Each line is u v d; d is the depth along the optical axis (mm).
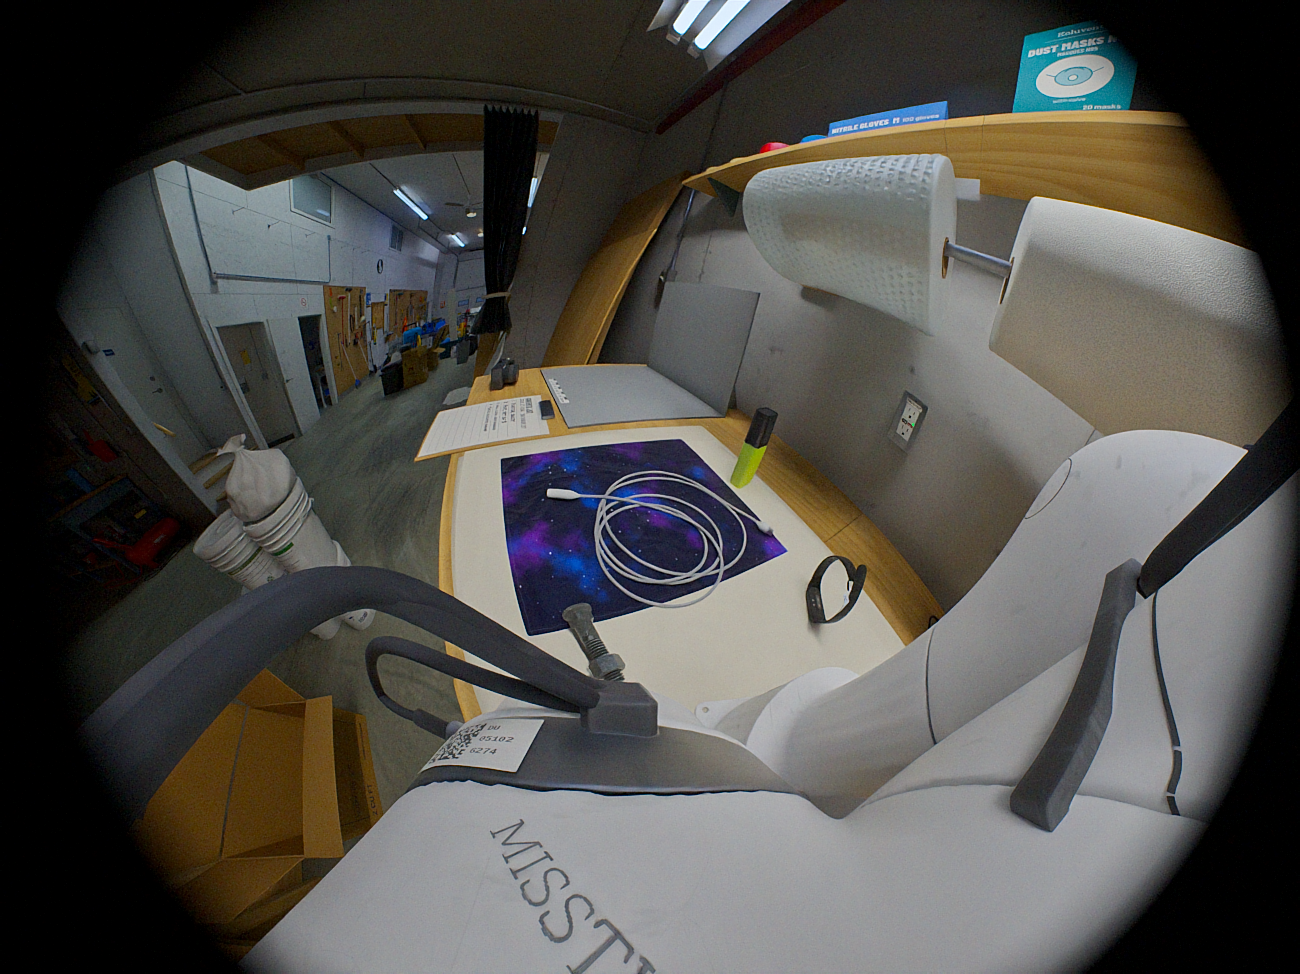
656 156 635
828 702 87
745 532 338
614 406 624
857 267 182
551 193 801
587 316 1089
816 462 619
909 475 393
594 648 180
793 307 543
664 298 802
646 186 832
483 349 1677
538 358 1754
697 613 244
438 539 1115
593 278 1146
